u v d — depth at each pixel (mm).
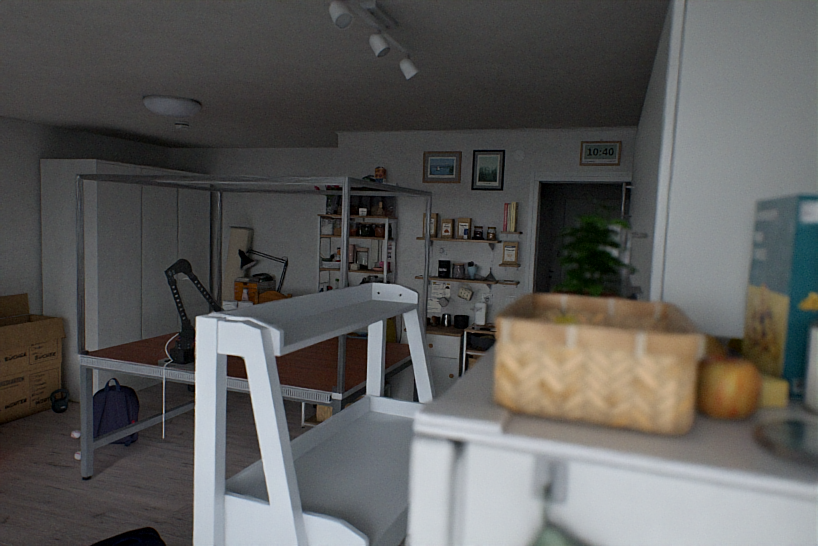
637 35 2187
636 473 576
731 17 1044
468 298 4423
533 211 4372
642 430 640
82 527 3128
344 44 2422
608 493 585
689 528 563
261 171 6232
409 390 4402
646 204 1471
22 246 5020
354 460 2198
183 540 3030
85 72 3119
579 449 592
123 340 5283
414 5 1959
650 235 1233
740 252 1064
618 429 650
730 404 680
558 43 2309
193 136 5509
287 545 1623
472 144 4497
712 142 1066
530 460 608
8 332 4535
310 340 1800
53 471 3777
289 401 5342
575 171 4266
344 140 4841
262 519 1706
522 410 679
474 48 2410
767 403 754
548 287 8038
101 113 4419
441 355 4300
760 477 542
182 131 5202
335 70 2849
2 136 4806
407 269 4741
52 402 4827
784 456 581
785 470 558
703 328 1092
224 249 6453
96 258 4961
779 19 1021
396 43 2185
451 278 4490
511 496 618
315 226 6070
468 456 631
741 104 1048
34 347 4761
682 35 1075
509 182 4426
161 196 5607
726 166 1062
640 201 1823
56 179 5040
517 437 614
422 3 1938
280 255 6229
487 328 4174
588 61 2544
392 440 2410
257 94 3485
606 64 2582
